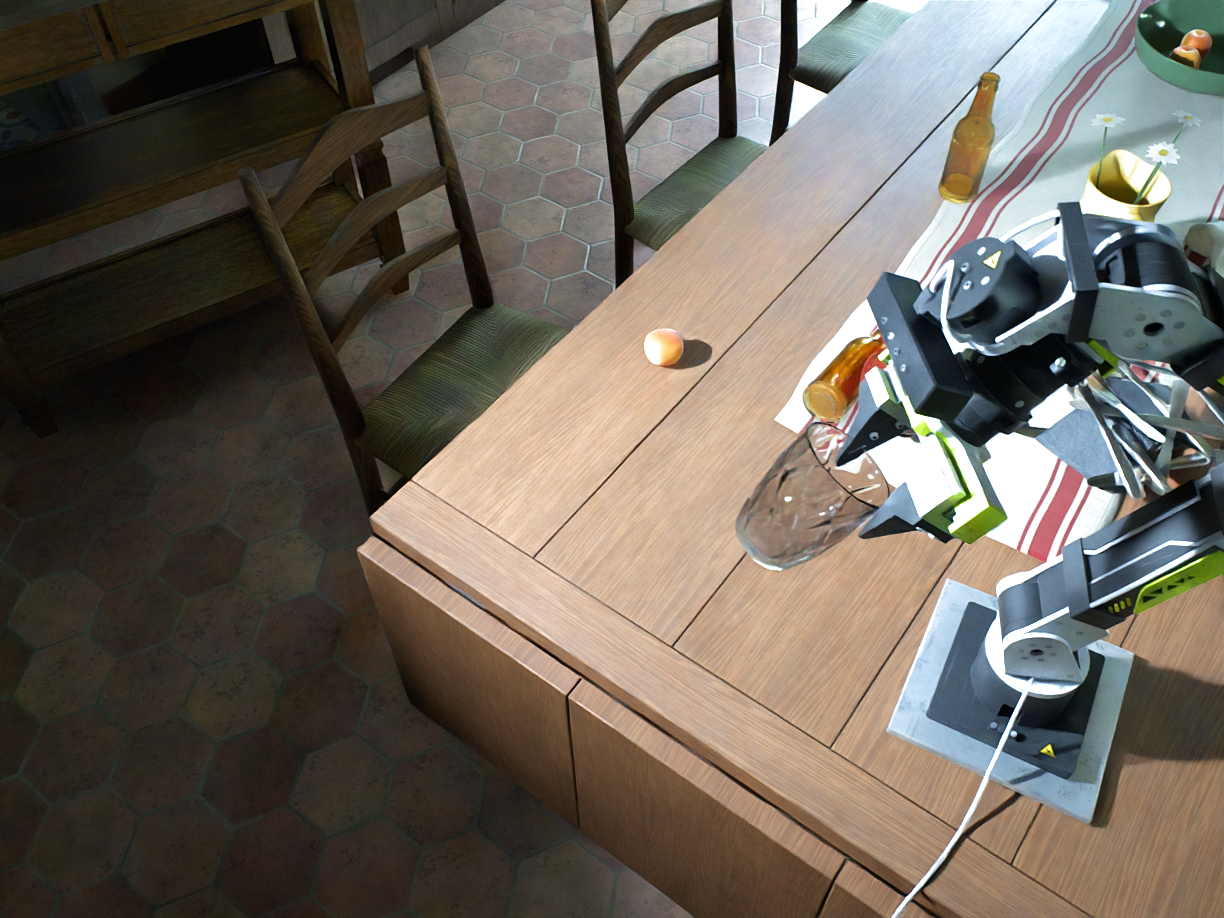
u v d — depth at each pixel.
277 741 1.887
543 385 1.382
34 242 2.046
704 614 1.166
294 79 2.348
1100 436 1.292
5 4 1.704
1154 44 1.828
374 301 1.718
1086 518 1.238
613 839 1.375
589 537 1.232
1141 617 1.157
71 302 2.378
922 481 0.743
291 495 2.227
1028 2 1.966
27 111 3.049
